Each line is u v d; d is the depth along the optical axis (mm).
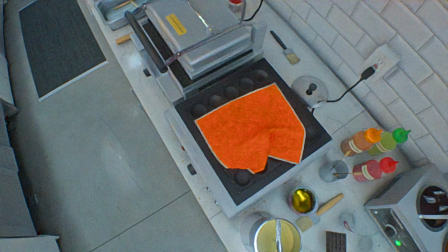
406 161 780
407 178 650
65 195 1562
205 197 723
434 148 659
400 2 538
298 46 949
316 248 674
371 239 683
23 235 1116
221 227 692
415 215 543
